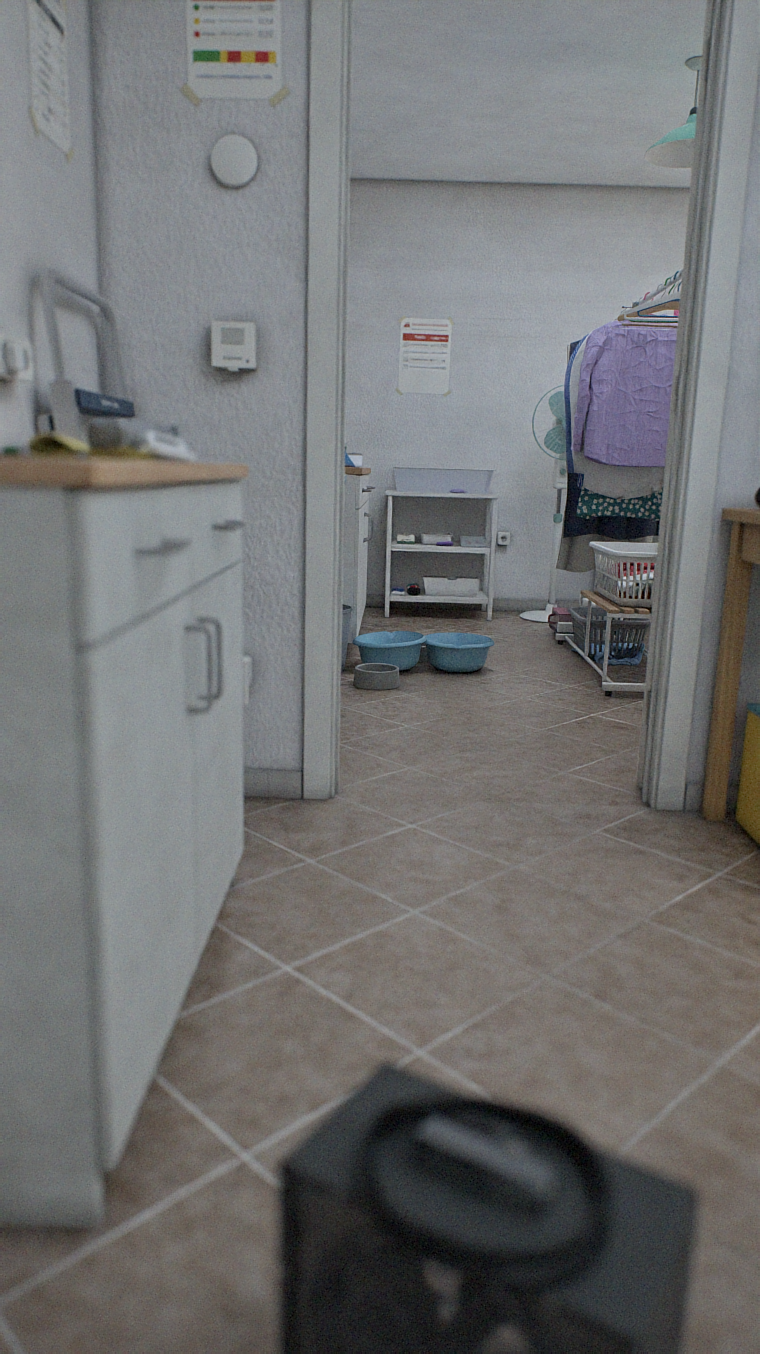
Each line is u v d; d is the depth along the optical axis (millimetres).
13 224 1689
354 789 2511
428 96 4083
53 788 939
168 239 2149
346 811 2349
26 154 1737
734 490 2255
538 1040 1425
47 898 965
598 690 3742
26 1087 1013
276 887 1915
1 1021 996
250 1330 934
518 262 5365
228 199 2129
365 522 4819
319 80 2063
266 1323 942
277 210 2133
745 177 2095
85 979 984
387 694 3575
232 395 2222
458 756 2826
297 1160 757
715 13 2078
